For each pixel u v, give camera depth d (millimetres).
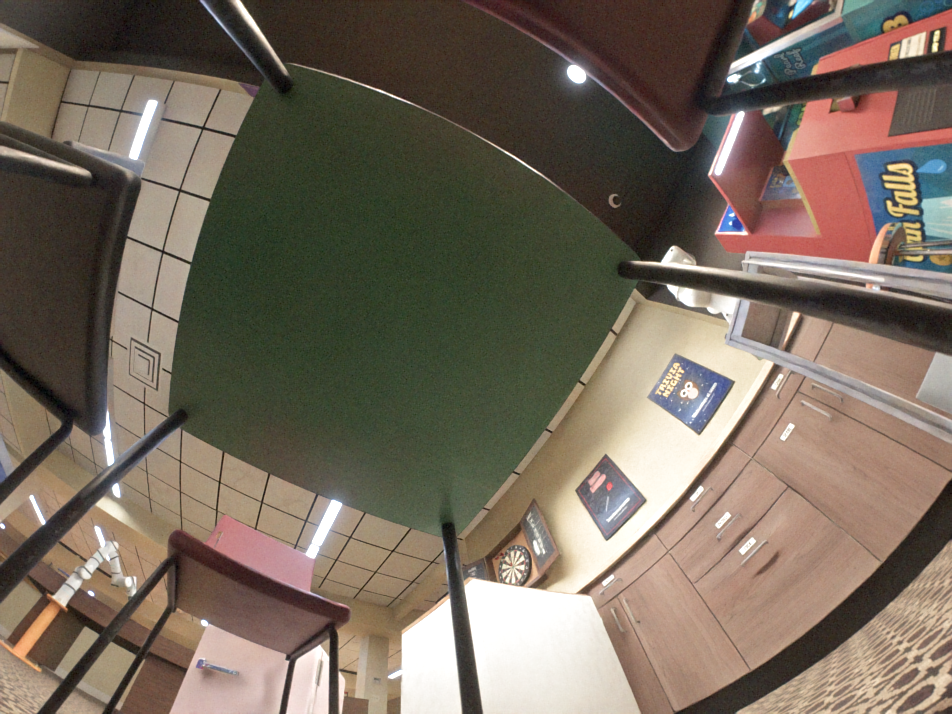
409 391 638
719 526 809
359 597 4269
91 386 299
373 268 533
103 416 342
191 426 671
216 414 656
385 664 3765
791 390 676
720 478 889
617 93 188
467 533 3581
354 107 399
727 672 490
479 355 606
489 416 665
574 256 518
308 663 688
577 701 639
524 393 643
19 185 163
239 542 902
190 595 516
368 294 553
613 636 993
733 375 1293
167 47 1280
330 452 701
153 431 542
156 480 3274
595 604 1187
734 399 1250
